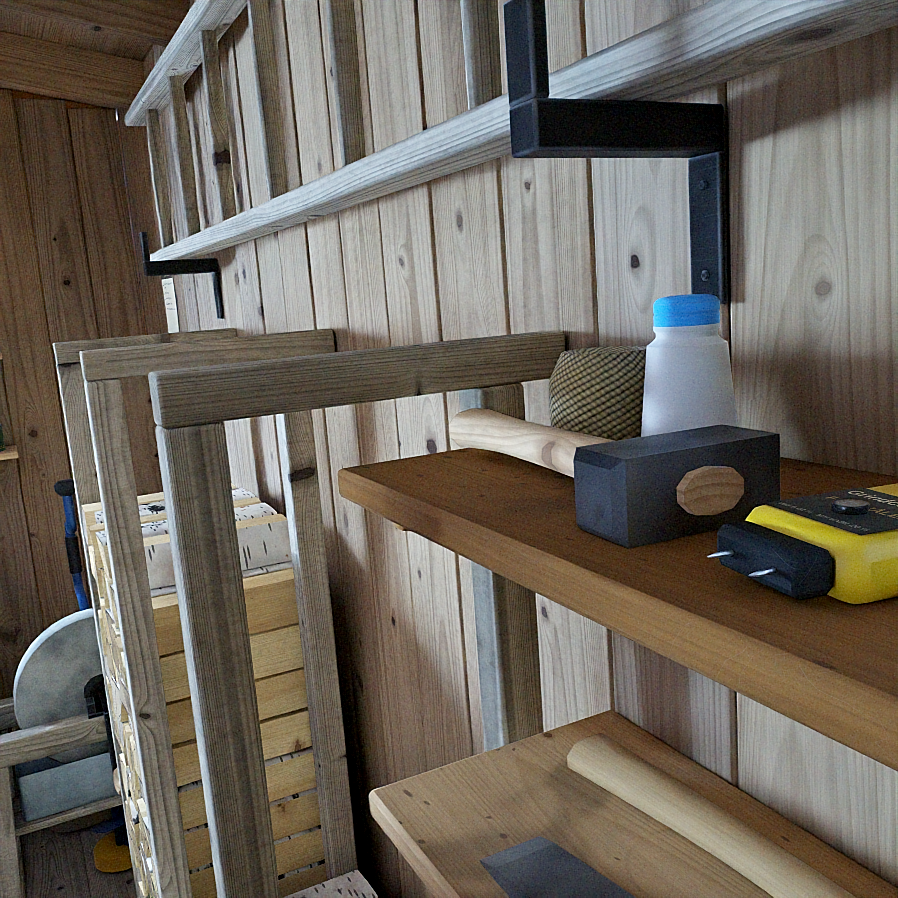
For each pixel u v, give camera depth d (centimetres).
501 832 62.9
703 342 50.9
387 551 125.2
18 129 272.9
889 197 48.5
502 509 49.4
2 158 270.9
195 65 160.5
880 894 54.0
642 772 64.6
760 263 57.3
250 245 165.1
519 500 51.2
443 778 70.4
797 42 43.3
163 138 222.9
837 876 55.8
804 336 55.0
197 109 187.1
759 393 59.0
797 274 54.8
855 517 33.6
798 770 60.8
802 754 60.2
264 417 174.2
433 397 104.1
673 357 51.1
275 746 140.3
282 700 139.9
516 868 57.3
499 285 87.2
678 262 64.1
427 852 61.3
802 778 60.5
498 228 85.8
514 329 85.9
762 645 29.2
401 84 99.7
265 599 136.8
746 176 57.3
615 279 70.8
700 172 59.7
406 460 66.1
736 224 58.6
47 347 283.2
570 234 75.5
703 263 60.7
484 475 58.7
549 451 52.7
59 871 257.5
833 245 52.2
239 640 67.3
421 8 93.2
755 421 59.6
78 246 283.6
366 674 141.7
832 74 50.6
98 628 178.4
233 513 66.0
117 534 120.0
